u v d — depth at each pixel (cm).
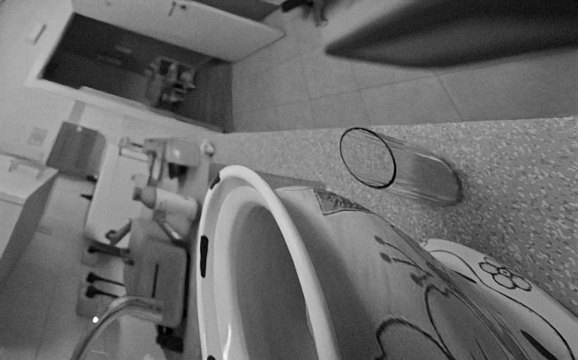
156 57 370.3
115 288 94.6
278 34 188.3
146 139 183.4
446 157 27.1
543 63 70.1
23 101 186.7
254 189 21.9
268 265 25.8
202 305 22.1
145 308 41.0
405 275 15.4
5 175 87.9
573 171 19.9
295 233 15.7
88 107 195.1
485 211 23.4
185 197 76.0
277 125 166.1
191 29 215.3
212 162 76.9
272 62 193.6
